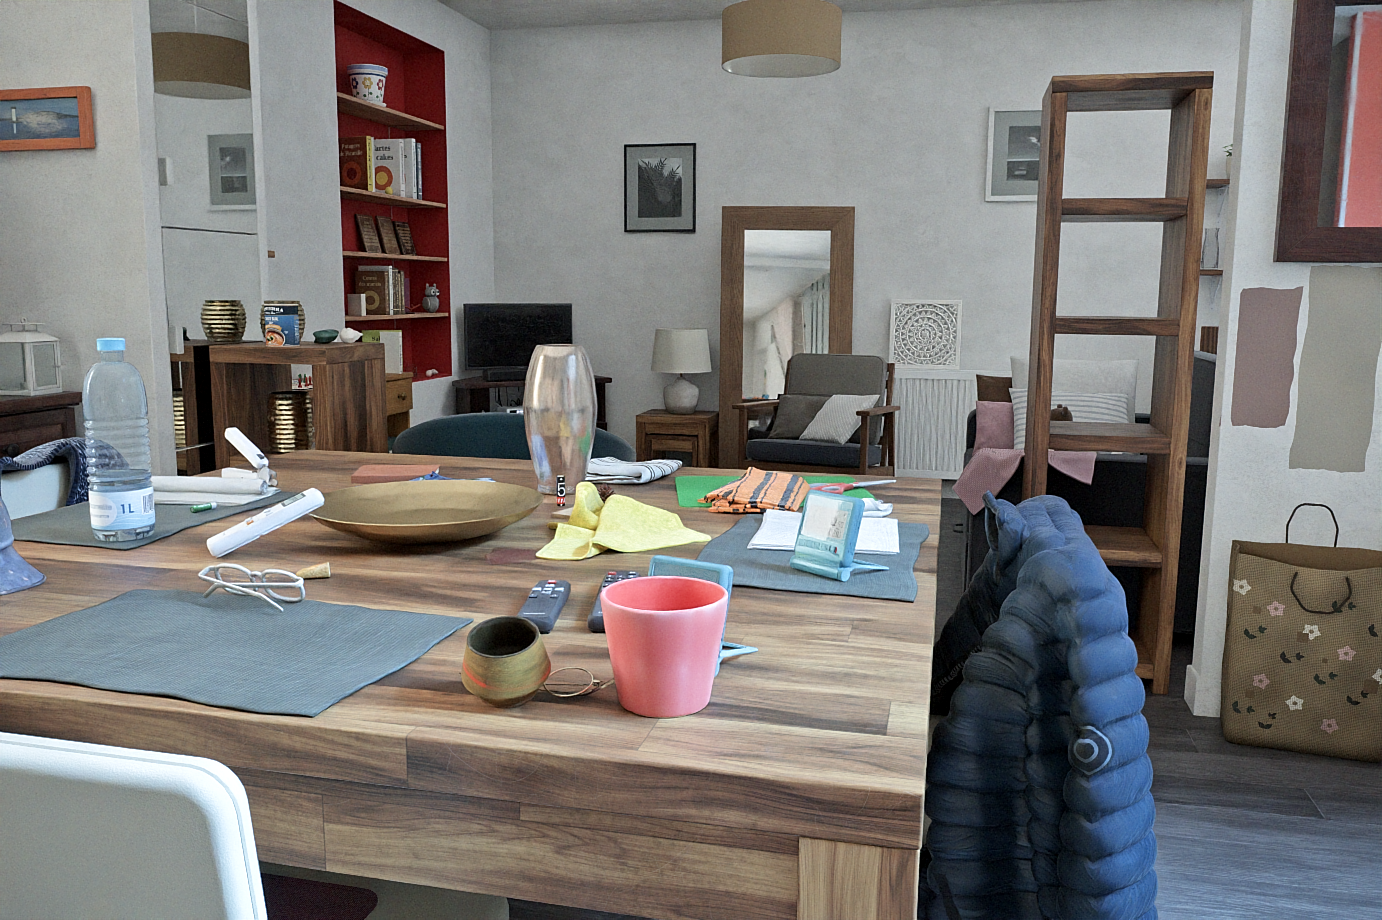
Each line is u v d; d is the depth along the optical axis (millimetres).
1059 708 1179
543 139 6170
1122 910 1085
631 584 952
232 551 1443
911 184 5744
